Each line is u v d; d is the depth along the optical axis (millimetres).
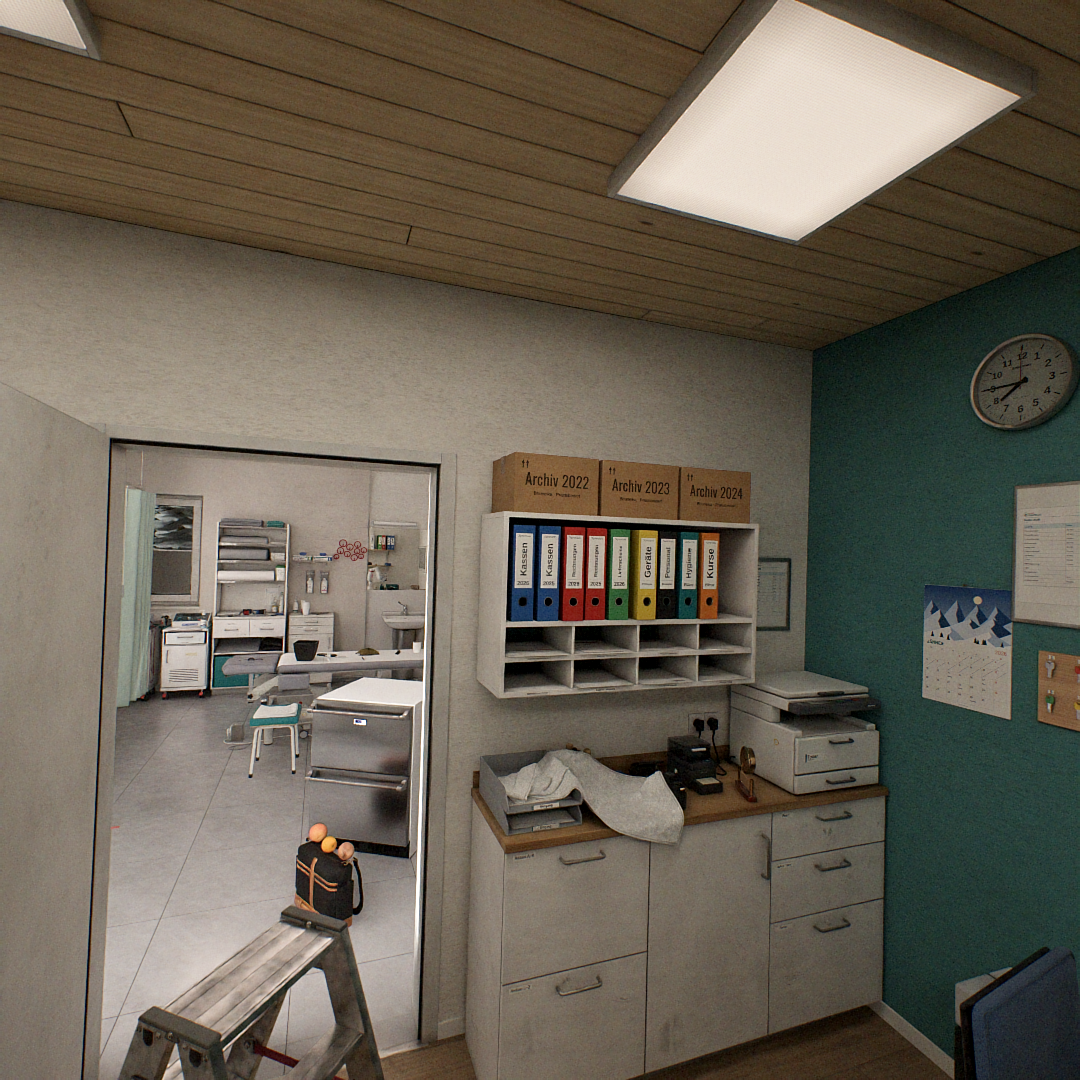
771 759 2331
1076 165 1449
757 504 2683
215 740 5317
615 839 1933
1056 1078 1314
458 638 2208
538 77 1218
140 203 1726
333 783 3366
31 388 1764
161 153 1500
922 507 2258
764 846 2141
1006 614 1970
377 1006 2326
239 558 6934
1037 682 1886
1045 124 1319
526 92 1258
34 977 1433
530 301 2304
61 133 1442
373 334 2100
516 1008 1816
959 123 1259
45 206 1763
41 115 1386
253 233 1869
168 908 2906
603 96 1263
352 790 3415
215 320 1929
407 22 1102
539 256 1954
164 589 7177
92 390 1816
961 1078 1796
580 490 2053
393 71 1215
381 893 3067
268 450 1983
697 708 2573
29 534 1318
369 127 1378
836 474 2638
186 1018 1303
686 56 1157
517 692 1952
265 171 1555
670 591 2157
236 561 6913
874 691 2427
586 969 1897
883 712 2386
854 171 1419
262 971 1447
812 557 2751
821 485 2715
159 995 2360
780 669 2729
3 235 1743
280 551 7392
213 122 1382
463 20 1094
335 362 2056
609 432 2424
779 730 2295
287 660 5440
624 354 2447
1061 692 1814
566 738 2360
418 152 1459
